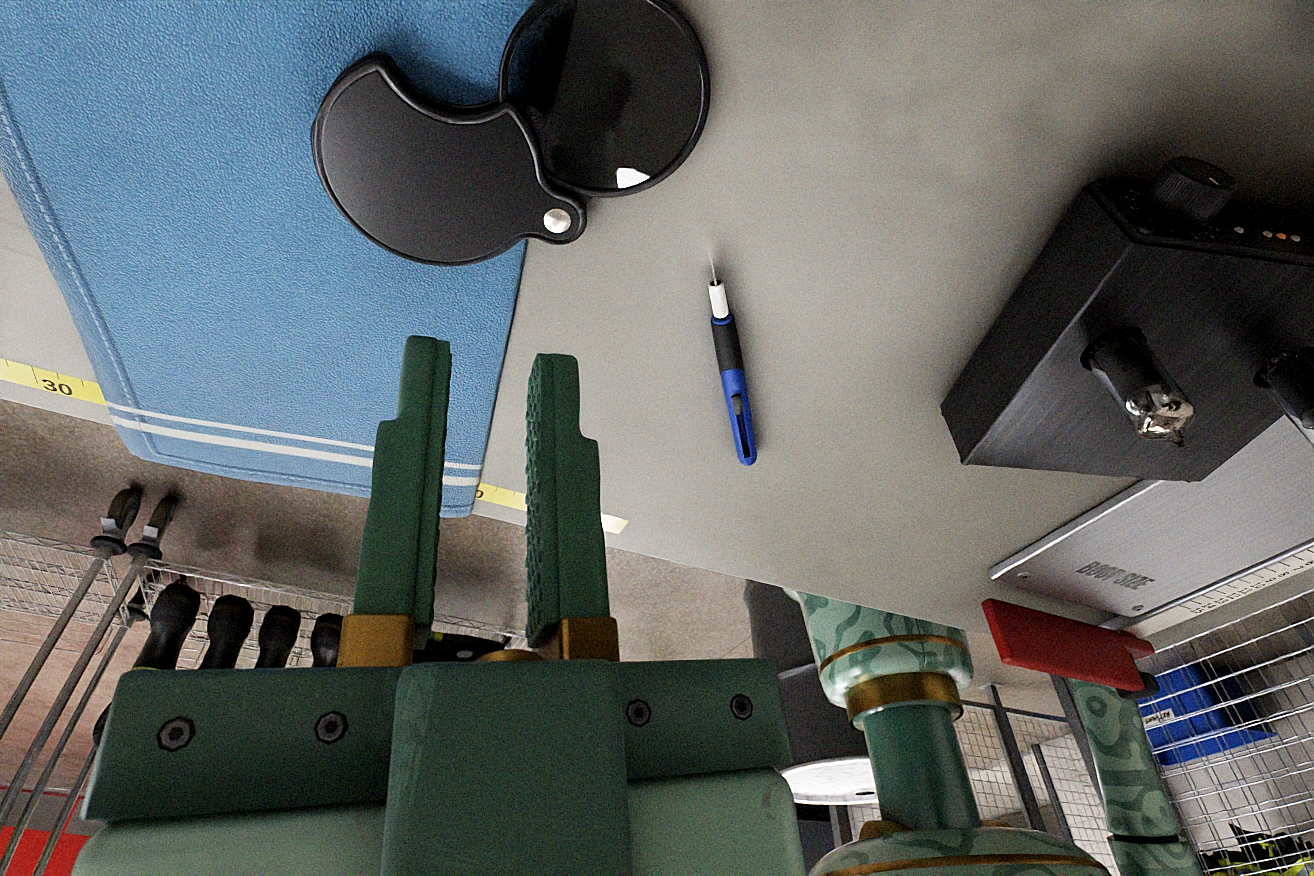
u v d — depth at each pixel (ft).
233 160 0.707
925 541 1.341
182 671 0.318
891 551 1.371
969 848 1.768
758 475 1.165
